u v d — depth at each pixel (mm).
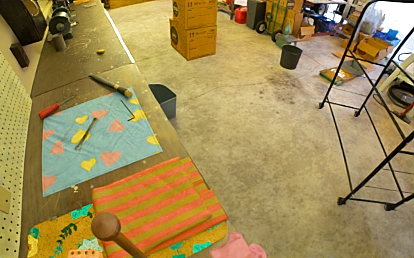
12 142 598
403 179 1657
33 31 932
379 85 2789
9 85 679
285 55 2738
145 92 918
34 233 481
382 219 1406
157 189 597
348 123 2157
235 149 1880
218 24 3977
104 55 1171
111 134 747
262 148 1894
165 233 502
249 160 1804
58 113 821
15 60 834
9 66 716
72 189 591
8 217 457
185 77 2623
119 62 1105
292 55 2676
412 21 5968
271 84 2579
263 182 1662
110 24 1565
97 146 708
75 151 689
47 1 1861
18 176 572
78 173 630
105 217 205
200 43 2806
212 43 2901
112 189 587
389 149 1910
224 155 1834
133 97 891
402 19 6131
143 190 592
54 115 813
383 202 1367
